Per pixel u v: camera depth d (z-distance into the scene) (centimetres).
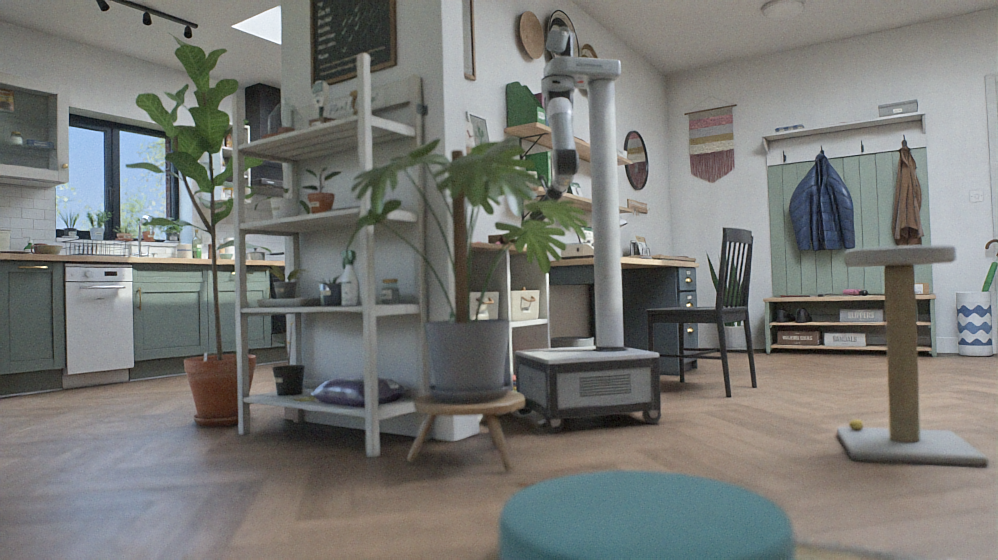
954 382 348.0
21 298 403.2
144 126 547.4
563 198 390.3
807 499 168.6
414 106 255.0
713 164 588.3
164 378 477.1
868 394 321.5
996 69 471.4
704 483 137.8
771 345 529.1
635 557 102.4
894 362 212.5
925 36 496.9
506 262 304.6
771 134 540.0
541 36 402.6
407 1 264.2
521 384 293.5
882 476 185.6
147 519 167.7
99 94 501.1
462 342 207.0
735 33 514.9
